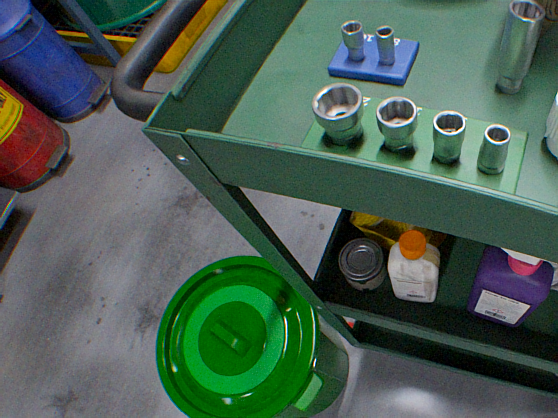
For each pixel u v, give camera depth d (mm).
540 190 240
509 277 407
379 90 257
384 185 195
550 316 575
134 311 1044
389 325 538
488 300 478
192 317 644
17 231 1094
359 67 252
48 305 1033
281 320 651
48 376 977
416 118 210
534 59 273
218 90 230
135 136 1210
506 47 223
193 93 210
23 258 1070
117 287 1061
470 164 233
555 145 238
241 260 675
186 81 197
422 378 1039
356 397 1018
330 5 282
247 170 210
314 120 238
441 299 574
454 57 269
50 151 1116
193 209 1139
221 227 1126
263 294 661
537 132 253
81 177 1158
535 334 567
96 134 1209
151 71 240
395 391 1027
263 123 246
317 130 236
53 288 1048
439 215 211
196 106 216
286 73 259
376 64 254
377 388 1026
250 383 620
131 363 1004
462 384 1040
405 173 182
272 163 197
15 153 1013
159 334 631
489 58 270
